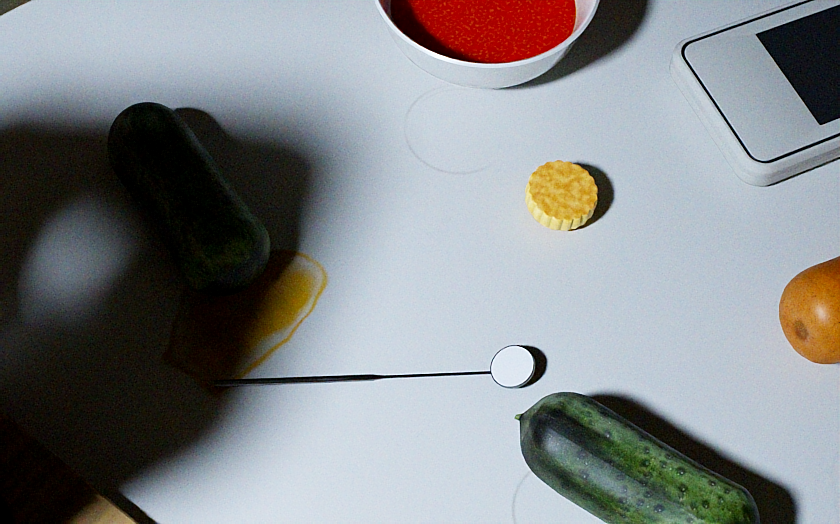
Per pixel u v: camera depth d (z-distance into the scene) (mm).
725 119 880
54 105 910
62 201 875
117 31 939
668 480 735
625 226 870
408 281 850
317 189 880
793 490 788
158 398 812
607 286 850
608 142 899
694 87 892
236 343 829
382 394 815
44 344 827
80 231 864
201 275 808
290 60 928
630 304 844
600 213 874
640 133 903
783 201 880
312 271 853
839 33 913
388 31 897
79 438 799
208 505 781
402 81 921
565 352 828
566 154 895
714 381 820
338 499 784
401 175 886
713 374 822
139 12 947
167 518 777
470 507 782
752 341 833
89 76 921
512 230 868
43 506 761
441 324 836
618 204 877
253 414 808
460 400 813
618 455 742
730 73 895
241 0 952
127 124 843
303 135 900
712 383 820
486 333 834
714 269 856
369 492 786
